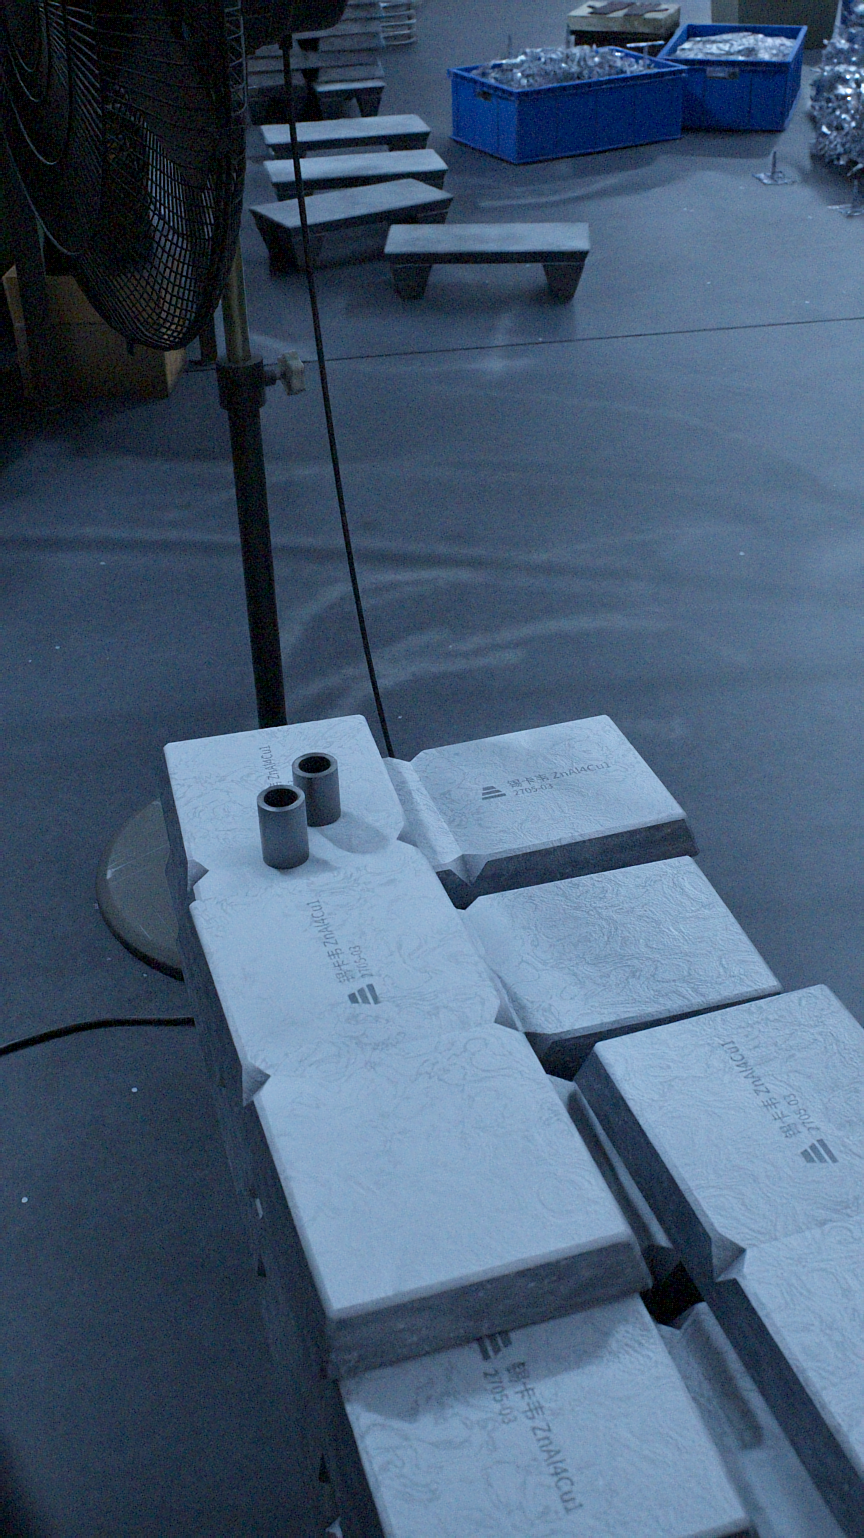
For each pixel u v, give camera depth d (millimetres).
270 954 1343
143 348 3439
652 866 1584
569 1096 1337
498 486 3074
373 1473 1009
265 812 1488
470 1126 1180
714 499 3002
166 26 1438
